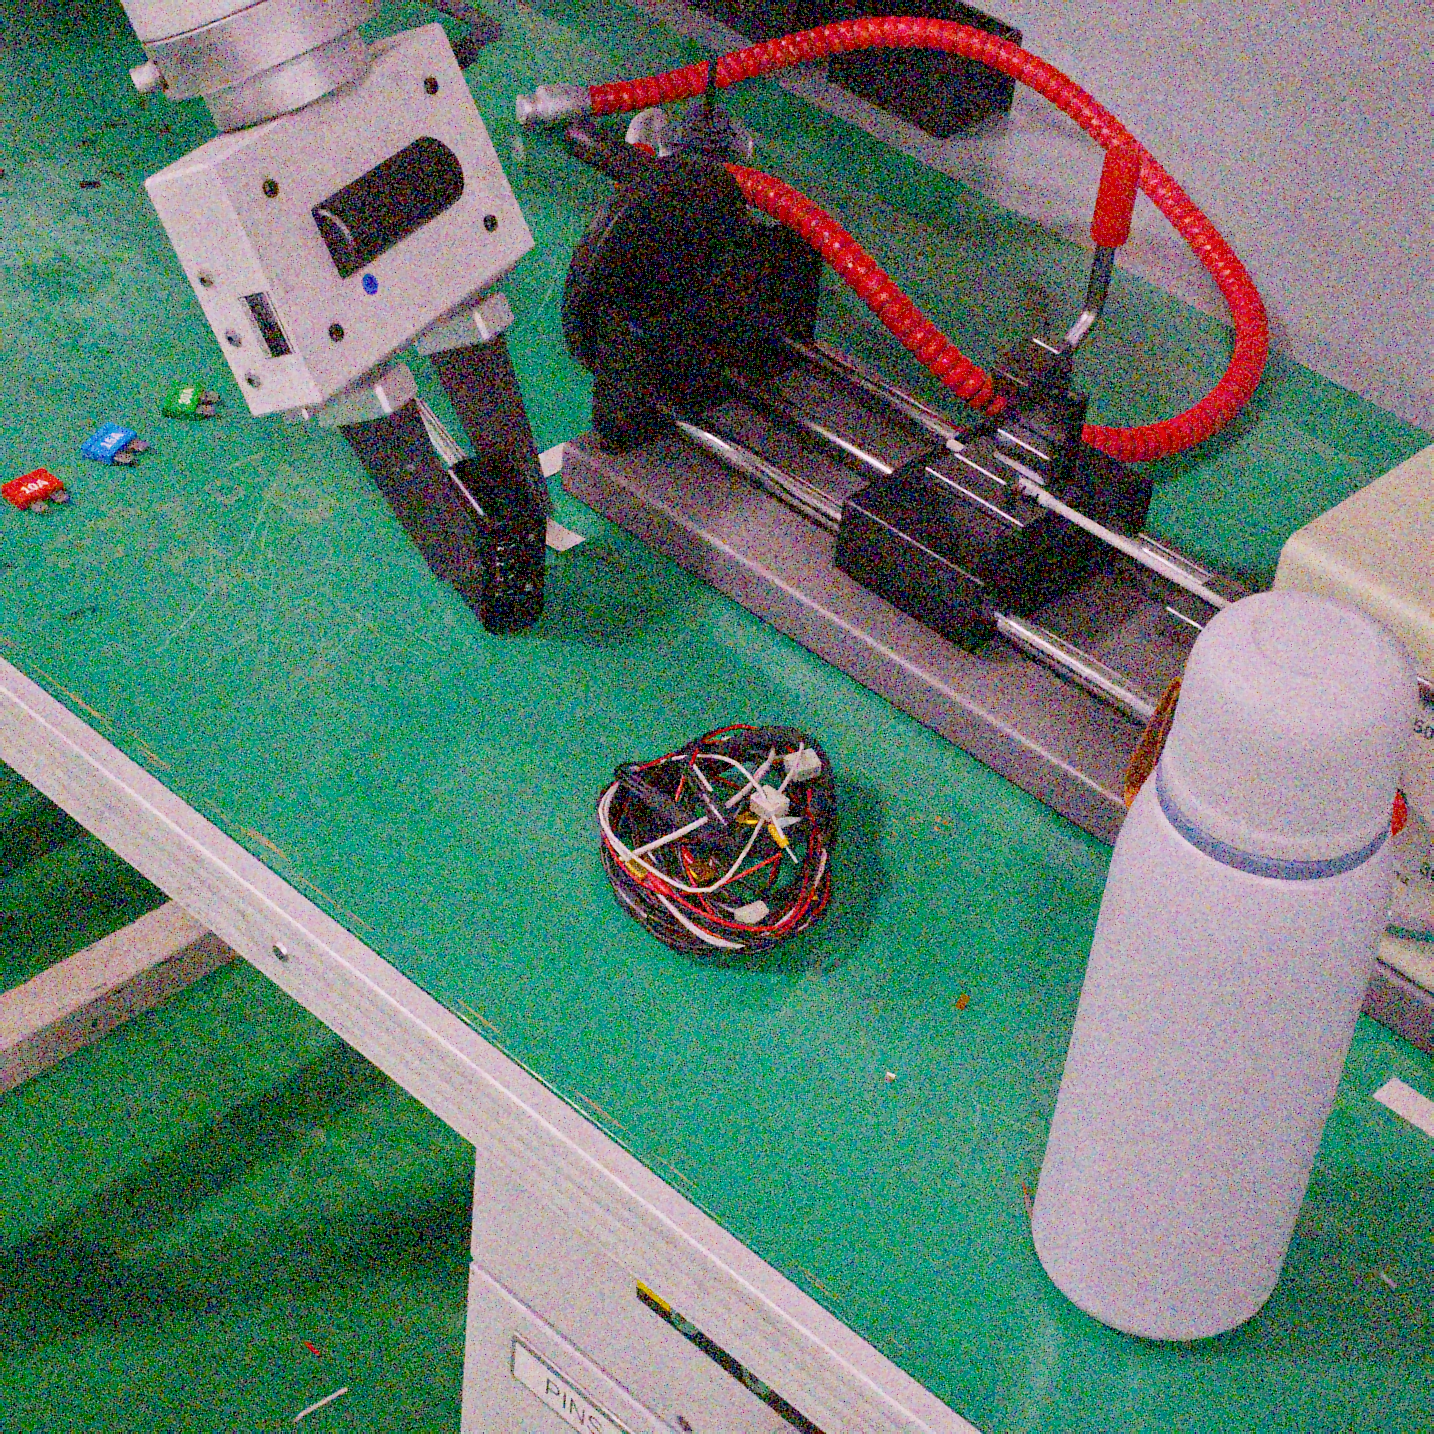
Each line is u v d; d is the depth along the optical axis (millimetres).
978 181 1379
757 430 1173
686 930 979
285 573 1116
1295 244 1361
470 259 1076
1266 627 763
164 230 1286
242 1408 1816
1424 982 963
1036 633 1061
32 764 1060
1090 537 1094
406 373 1044
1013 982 987
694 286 1147
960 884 1021
